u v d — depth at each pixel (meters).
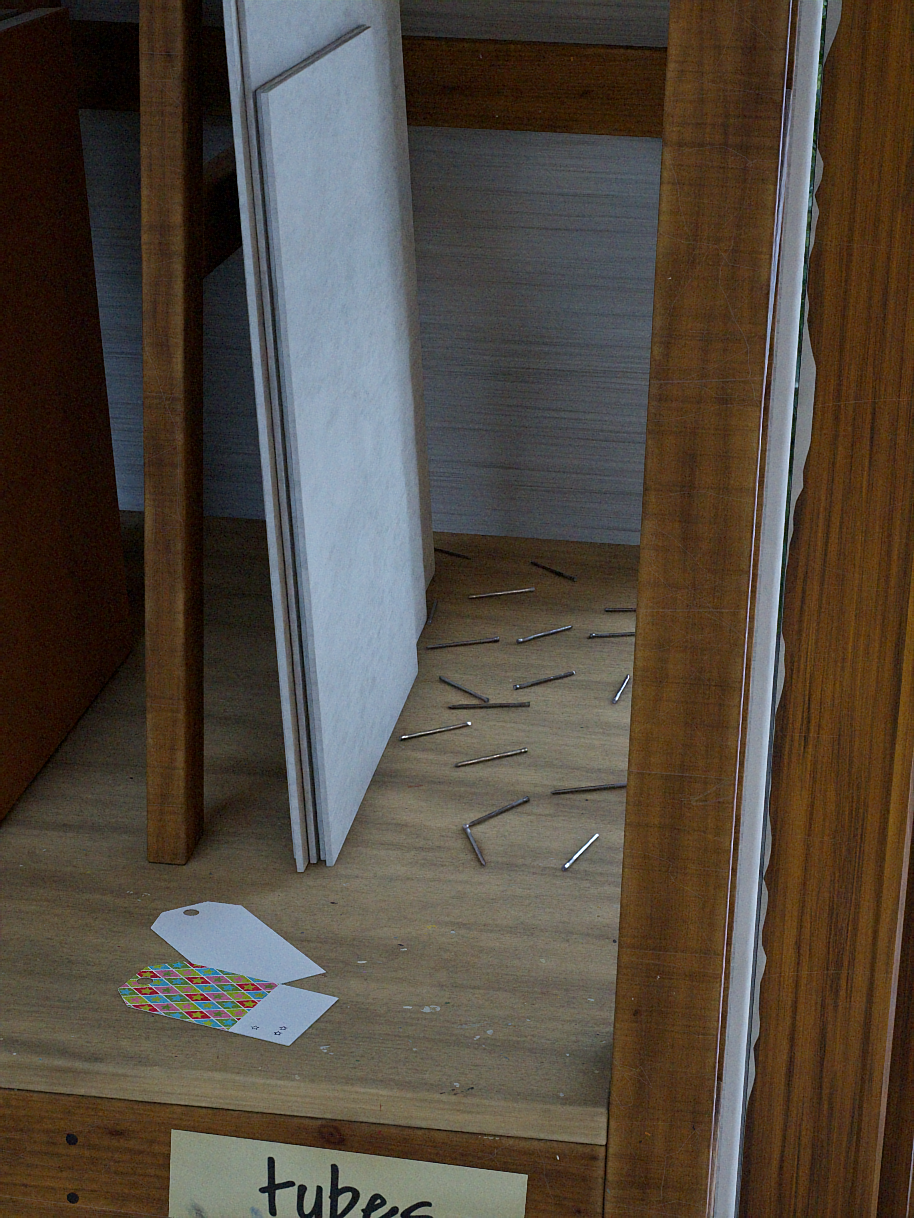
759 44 0.977
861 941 2.151
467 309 1.897
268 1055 1.165
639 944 1.101
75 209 1.545
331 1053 1.168
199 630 1.346
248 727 1.543
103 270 1.925
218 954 1.257
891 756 2.095
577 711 1.584
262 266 1.264
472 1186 1.148
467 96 1.807
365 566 1.464
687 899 1.091
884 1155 2.237
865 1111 2.195
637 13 1.814
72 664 1.528
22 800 1.429
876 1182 2.218
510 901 1.325
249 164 1.248
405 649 1.593
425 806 1.438
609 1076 1.156
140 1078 1.154
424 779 1.475
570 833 1.409
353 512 1.431
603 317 1.885
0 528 1.399
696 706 1.064
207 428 1.953
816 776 2.111
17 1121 1.170
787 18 0.974
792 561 2.057
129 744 1.512
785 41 0.976
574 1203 1.144
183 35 1.220
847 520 2.040
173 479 1.287
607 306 1.882
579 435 1.915
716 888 1.088
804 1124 2.211
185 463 1.286
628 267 1.871
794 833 2.129
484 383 1.913
